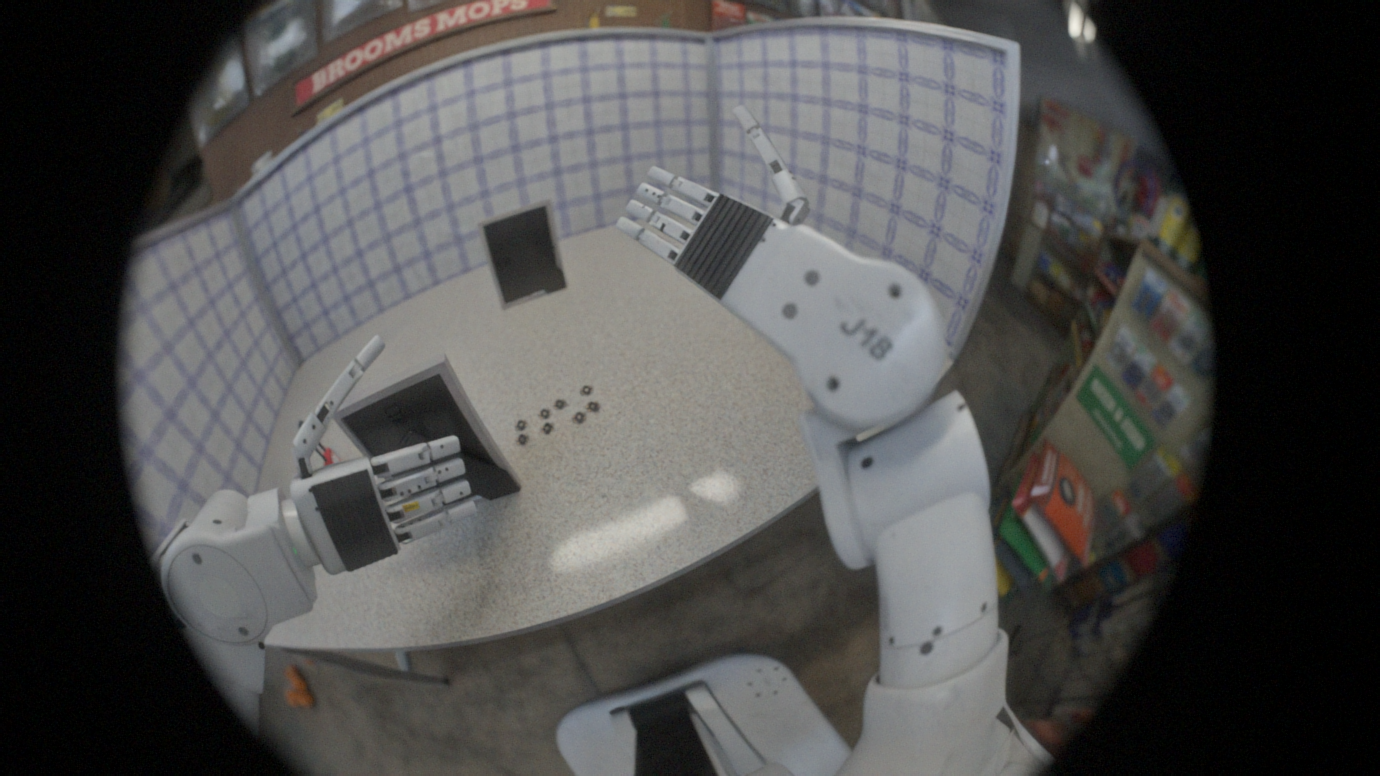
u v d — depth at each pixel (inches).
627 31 22.25
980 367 60.69
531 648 29.84
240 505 2.48
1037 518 18.97
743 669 18.52
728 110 31.71
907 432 5.88
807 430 6.91
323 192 16.83
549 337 23.13
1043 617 14.25
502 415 18.15
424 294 30.88
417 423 10.33
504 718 20.66
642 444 16.56
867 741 2.55
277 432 16.11
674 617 33.99
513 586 11.25
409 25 12.18
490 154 26.51
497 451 12.86
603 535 13.20
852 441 7.94
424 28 13.82
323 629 6.11
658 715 14.31
